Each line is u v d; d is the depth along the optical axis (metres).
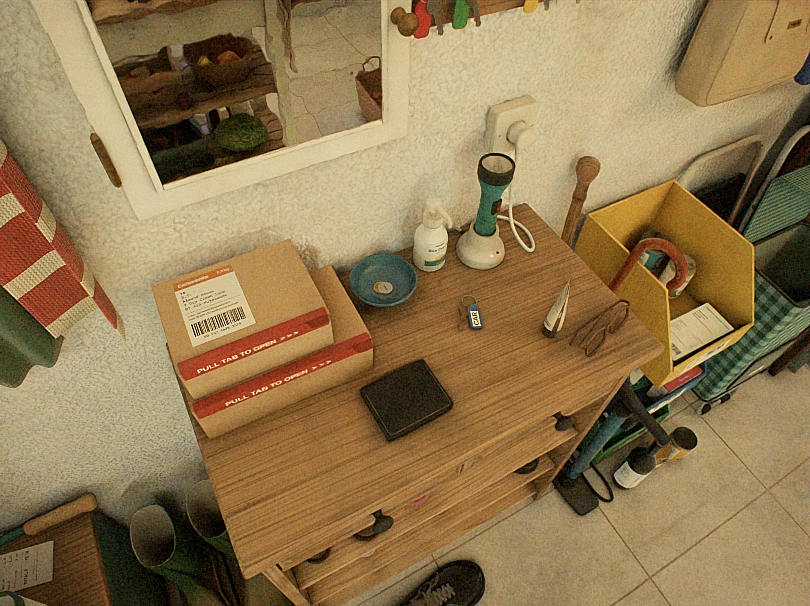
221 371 0.693
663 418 1.680
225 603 1.319
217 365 0.674
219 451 0.763
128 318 0.818
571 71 0.903
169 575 1.127
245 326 0.695
